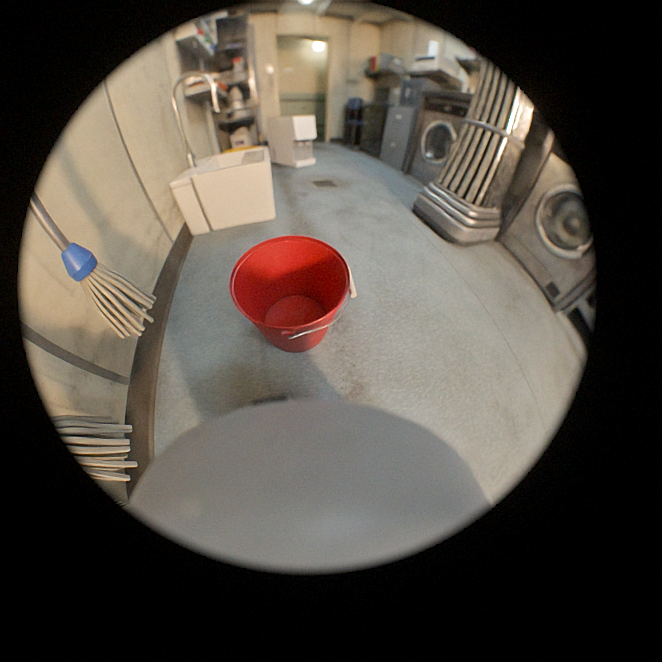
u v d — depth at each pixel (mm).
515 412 299
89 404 180
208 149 1171
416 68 984
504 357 426
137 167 417
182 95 626
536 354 400
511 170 506
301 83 2568
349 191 1207
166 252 623
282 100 2808
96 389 212
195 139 904
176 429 337
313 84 2615
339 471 61
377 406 395
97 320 267
